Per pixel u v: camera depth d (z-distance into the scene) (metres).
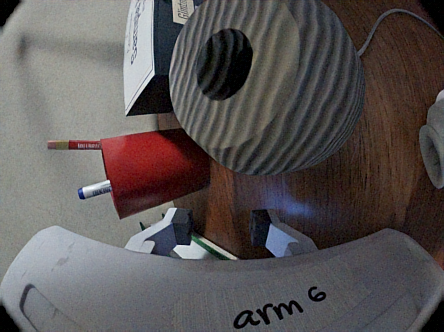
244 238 0.155
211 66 0.057
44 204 0.128
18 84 0.070
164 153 0.135
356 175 0.072
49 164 0.137
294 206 0.108
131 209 0.121
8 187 0.076
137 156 0.119
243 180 0.140
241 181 0.142
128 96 0.151
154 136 0.140
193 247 0.155
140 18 0.105
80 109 0.167
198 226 0.221
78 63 0.148
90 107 0.178
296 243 0.062
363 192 0.070
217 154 0.055
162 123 0.233
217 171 0.163
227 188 0.157
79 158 0.173
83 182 0.178
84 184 0.179
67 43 0.120
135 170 0.115
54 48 0.104
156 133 0.146
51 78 0.119
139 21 0.107
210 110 0.052
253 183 0.133
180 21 0.101
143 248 0.059
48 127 0.132
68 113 0.154
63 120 0.149
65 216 0.153
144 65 0.104
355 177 0.073
